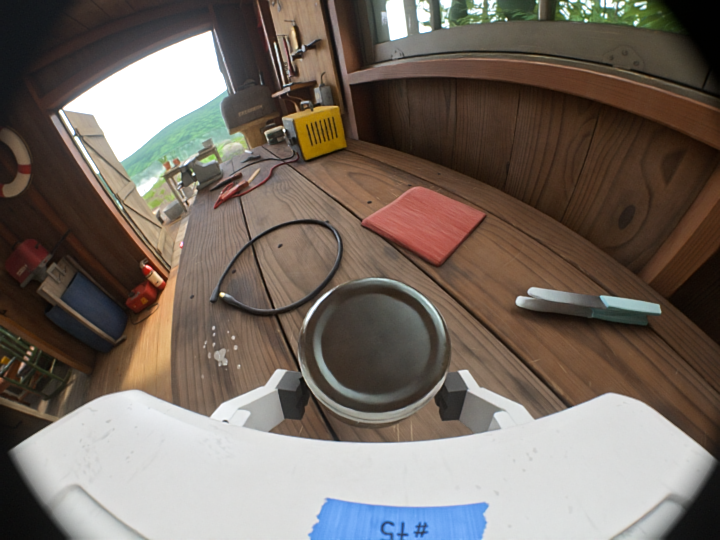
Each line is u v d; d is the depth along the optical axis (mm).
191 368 216
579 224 327
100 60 526
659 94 81
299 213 417
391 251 306
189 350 235
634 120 149
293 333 239
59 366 1137
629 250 243
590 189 275
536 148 335
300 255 329
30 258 595
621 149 191
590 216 298
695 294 137
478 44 275
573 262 240
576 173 287
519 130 345
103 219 1193
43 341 701
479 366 183
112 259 1406
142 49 681
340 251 312
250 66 1287
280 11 570
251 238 389
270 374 207
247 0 816
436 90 452
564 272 233
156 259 1749
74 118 703
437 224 322
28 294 662
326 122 576
